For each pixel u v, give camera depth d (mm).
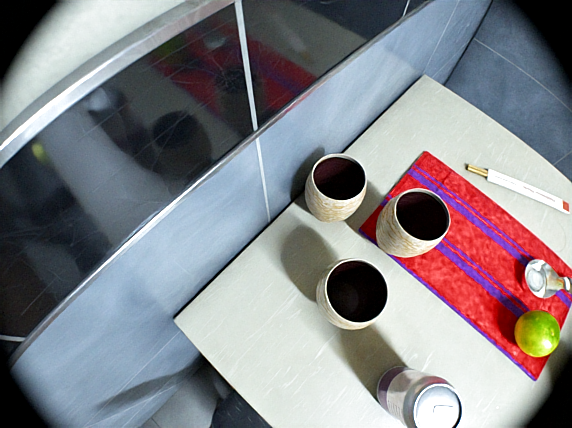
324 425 343
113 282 225
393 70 419
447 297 400
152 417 947
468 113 539
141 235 209
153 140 162
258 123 237
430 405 253
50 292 171
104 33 107
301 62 223
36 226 133
